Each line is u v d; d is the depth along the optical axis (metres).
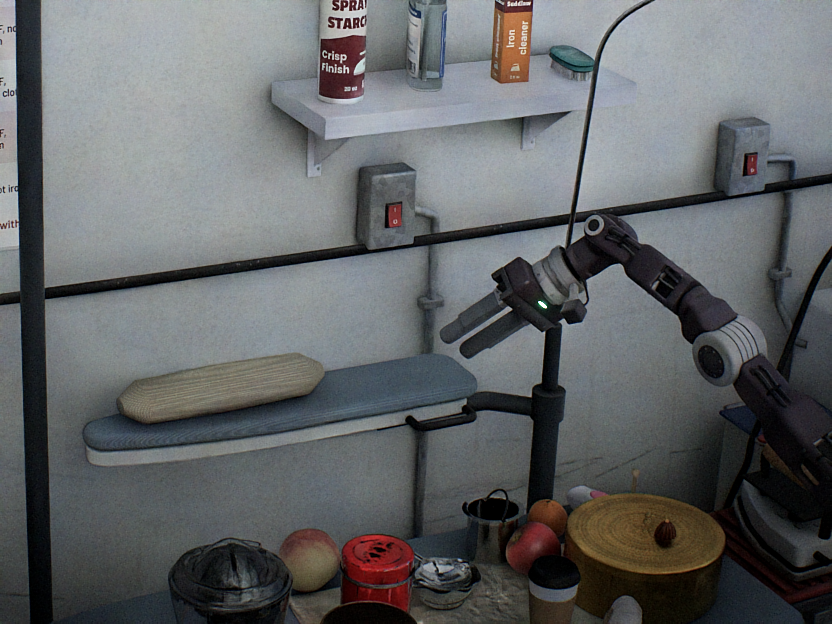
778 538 2.617
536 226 2.959
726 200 3.161
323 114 2.602
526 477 3.136
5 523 2.745
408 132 2.860
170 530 2.869
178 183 2.719
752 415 3.103
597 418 3.167
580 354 3.114
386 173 2.814
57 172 2.636
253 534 2.935
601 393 3.156
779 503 2.648
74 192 2.654
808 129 3.198
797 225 3.245
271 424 2.611
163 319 2.767
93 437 2.548
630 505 2.588
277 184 2.788
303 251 2.837
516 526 2.597
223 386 2.595
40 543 2.507
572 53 2.823
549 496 2.835
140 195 2.699
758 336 2.354
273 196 2.791
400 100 2.675
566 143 2.988
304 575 2.485
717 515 2.778
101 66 2.622
